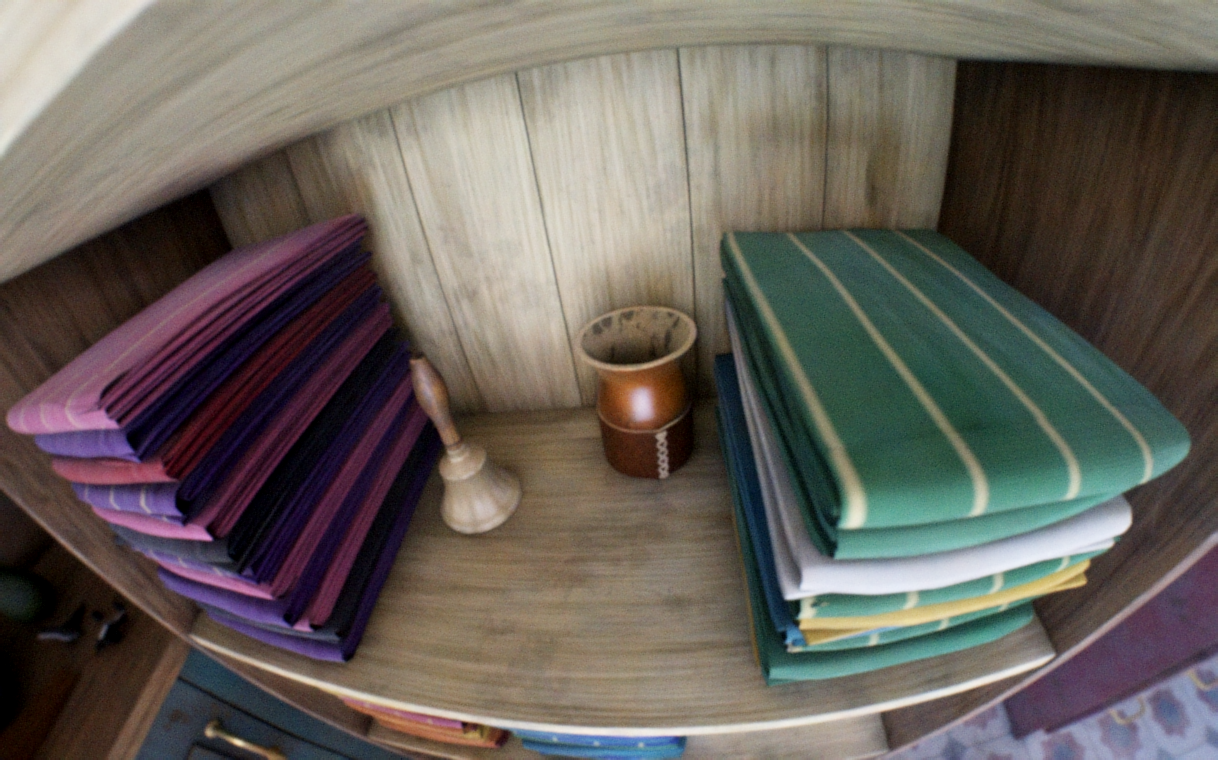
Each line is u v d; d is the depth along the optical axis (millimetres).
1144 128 117
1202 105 85
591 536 354
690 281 399
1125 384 129
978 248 287
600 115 314
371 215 368
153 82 54
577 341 359
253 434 226
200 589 233
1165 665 331
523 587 321
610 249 384
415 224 374
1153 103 108
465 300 421
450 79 244
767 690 235
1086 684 474
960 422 136
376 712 425
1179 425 104
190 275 329
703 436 431
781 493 181
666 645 271
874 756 441
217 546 187
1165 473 130
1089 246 173
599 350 376
